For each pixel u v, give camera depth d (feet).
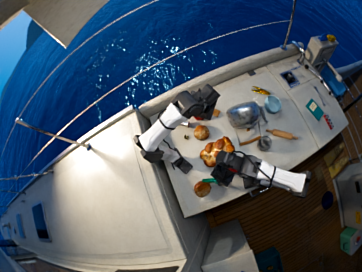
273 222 4.571
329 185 4.006
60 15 0.939
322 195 4.045
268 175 1.402
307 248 3.577
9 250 2.384
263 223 4.699
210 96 1.594
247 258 2.229
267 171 1.419
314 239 3.573
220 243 3.401
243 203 5.183
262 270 3.929
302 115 2.564
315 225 3.784
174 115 1.533
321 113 2.347
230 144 2.765
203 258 2.902
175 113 1.529
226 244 3.168
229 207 5.305
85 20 1.205
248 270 2.121
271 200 4.855
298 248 3.761
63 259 2.926
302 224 4.066
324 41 1.927
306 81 2.664
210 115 2.068
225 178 1.958
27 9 0.529
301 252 3.624
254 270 2.077
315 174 4.417
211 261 2.548
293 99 2.703
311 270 2.968
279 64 2.994
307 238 3.748
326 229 3.451
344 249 2.146
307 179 1.222
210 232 4.774
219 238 3.815
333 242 2.985
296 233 4.046
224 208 5.352
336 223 3.276
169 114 1.565
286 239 4.133
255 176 1.458
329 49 2.068
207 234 4.353
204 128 2.979
